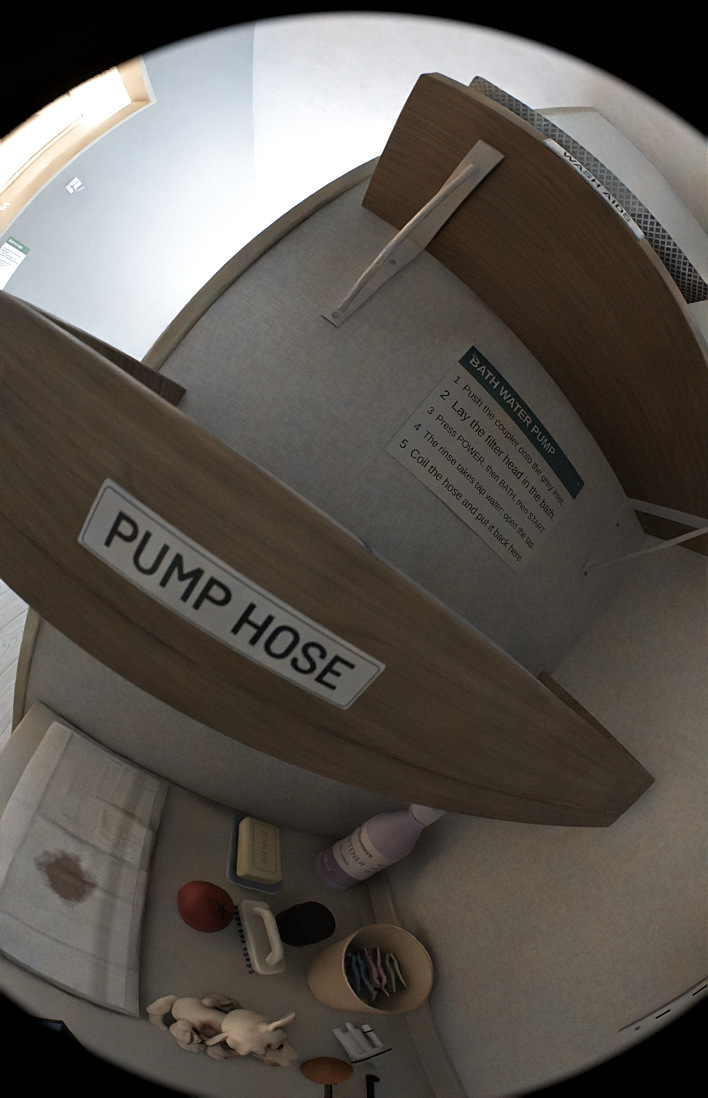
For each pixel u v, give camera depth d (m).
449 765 0.114
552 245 0.144
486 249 0.191
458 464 0.308
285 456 0.283
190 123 0.367
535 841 0.286
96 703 0.319
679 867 0.128
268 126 0.579
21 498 0.060
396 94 0.303
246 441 0.273
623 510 0.363
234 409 0.262
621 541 0.383
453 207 0.160
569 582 0.382
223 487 0.072
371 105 0.386
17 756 0.217
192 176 0.721
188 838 0.309
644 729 0.268
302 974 0.198
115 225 0.679
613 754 0.150
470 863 0.325
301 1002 0.154
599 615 0.410
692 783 0.180
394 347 0.268
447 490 0.314
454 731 0.108
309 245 0.221
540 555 0.361
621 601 0.388
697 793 0.167
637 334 0.159
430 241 0.219
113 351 0.119
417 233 0.213
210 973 0.149
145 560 0.071
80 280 0.791
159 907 0.197
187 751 0.360
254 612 0.080
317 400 0.272
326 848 0.406
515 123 0.055
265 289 0.231
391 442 0.291
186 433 0.066
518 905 0.234
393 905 0.338
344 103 0.394
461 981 0.183
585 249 0.127
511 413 0.301
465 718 0.107
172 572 0.073
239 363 0.250
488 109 0.052
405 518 0.319
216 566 0.075
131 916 0.160
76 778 0.258
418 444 0.296
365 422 0.285
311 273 0.232
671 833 0.164
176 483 0.069
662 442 0.231
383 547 0.324
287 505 0.076
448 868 0.341
